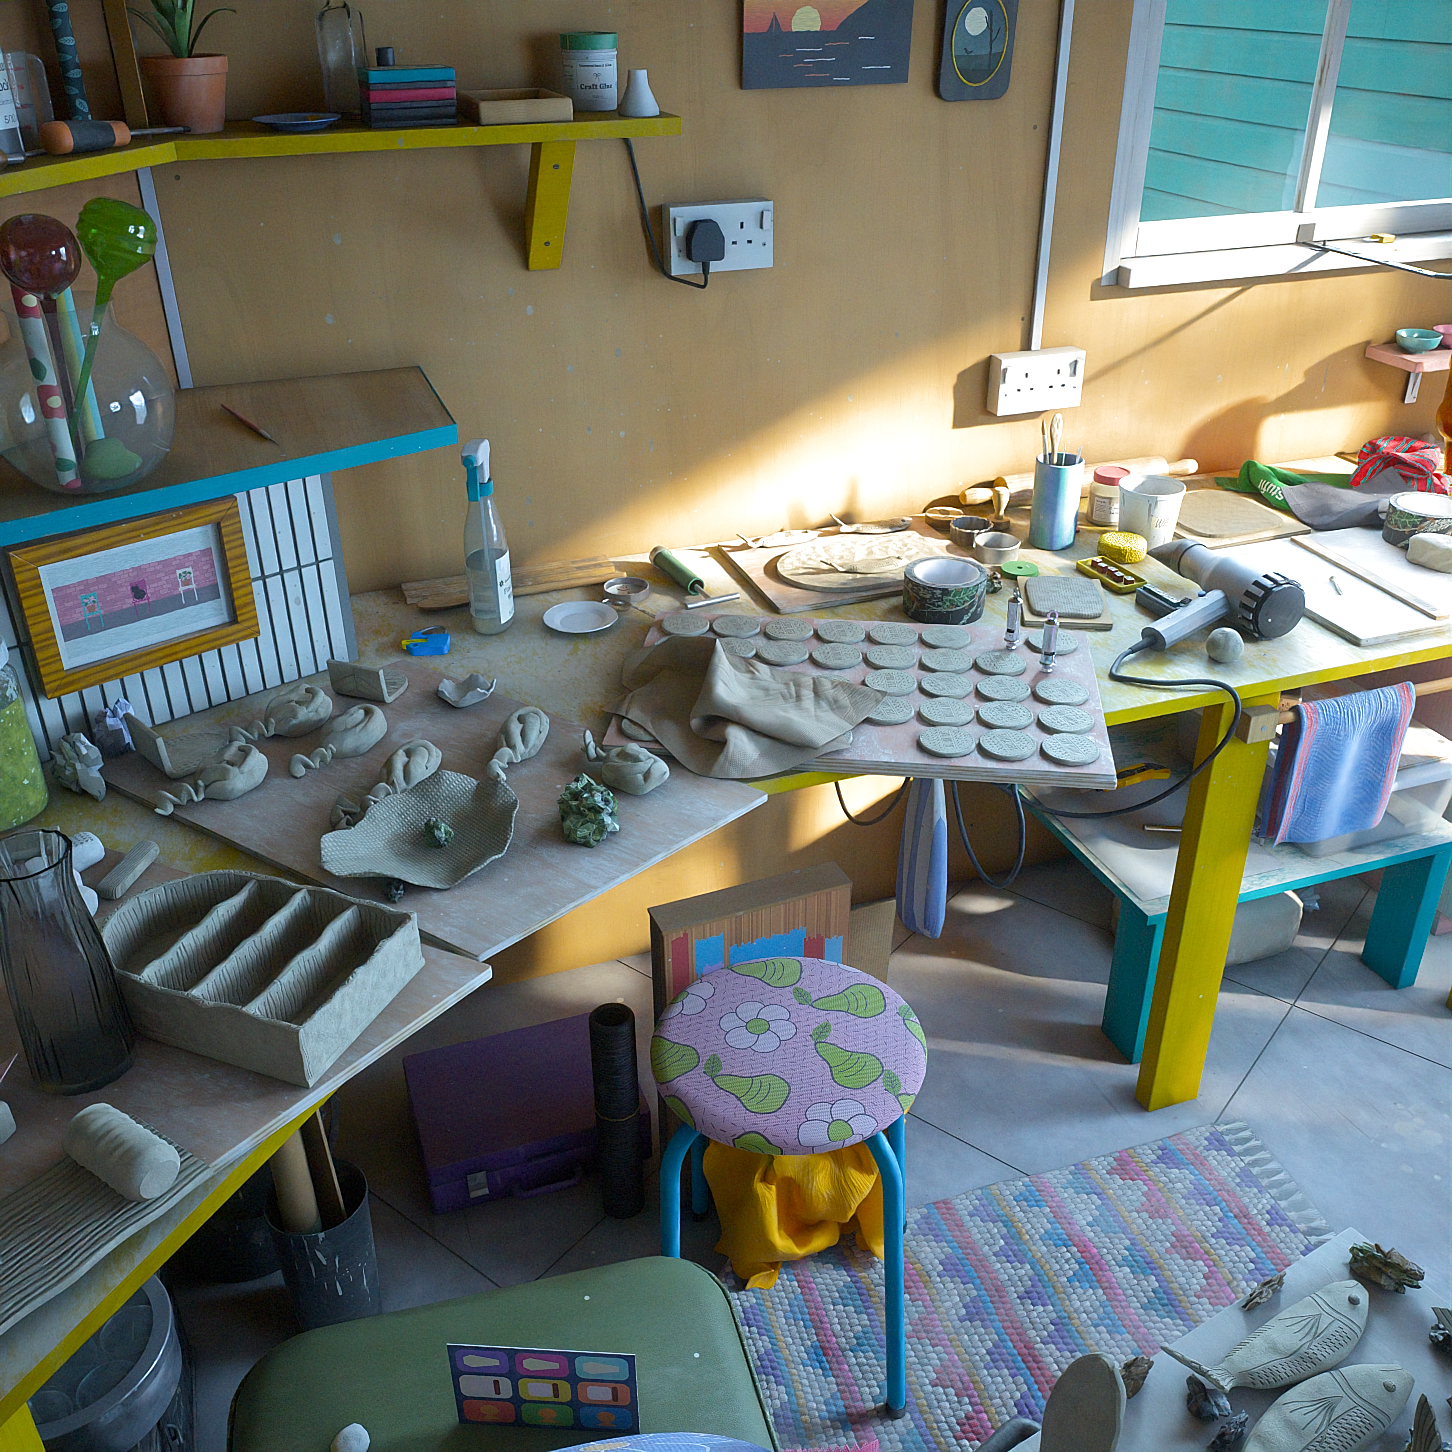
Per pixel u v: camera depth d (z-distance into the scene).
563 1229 1.933
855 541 2.089
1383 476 2.249
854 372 2.088
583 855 1.389
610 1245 1.908
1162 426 2.322
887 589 1.953
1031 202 2.059
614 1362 1.120
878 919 1.931
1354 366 2.401
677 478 2.069
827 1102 1.505
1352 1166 2.020
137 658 1.574
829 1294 1.830
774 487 2.130
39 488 1.452
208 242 1.714
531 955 2.380
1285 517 2.183
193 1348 1.761
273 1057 1.103
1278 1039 2.254
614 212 1.862
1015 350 2.163
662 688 1.633
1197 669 1.751
